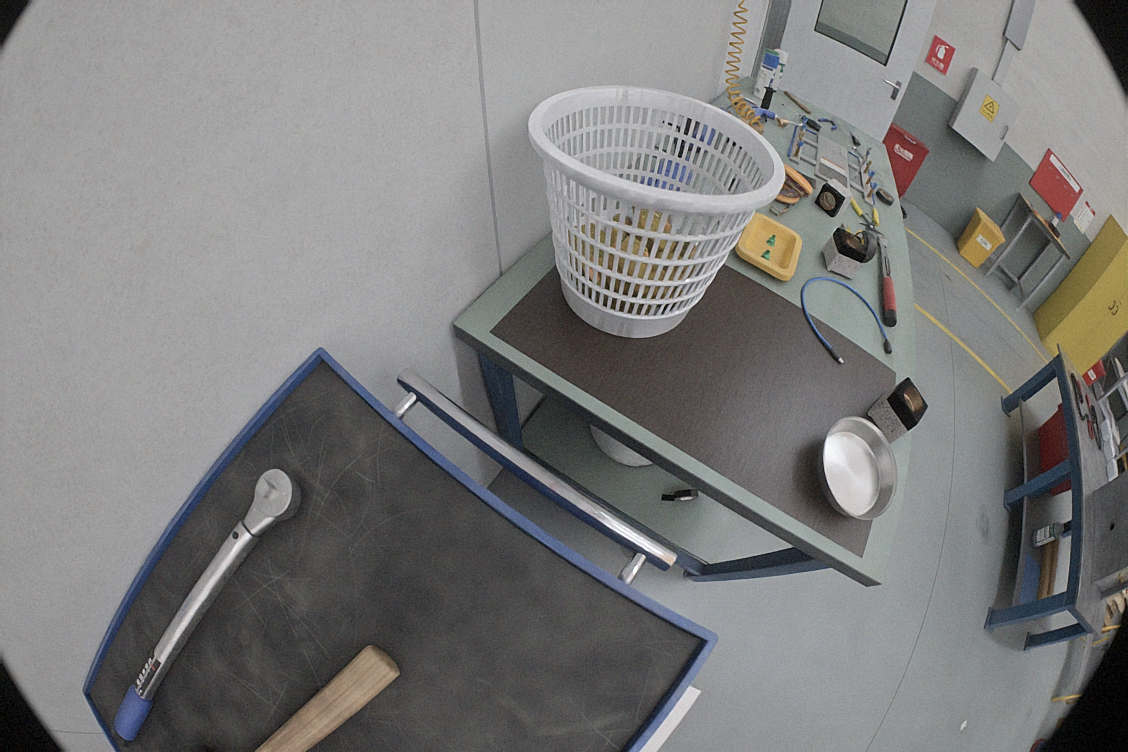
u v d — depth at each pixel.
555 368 0.531
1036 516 0.782
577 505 0.362
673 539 0.973
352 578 0.259
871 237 0.636
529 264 0.637
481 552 0.279
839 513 0.411
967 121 1.486
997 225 1.843
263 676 0.195
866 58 1.548
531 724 0.202
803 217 0.757
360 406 0.344
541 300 0.595
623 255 0.404
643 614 0.252
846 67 1.701
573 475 1.077
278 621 0.228
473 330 0.564
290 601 0.240
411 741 0.186
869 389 0.514
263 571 0.250
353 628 0.236
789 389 0.516
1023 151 1.207
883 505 0.379
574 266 0.483
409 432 0.322
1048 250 1.418
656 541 0.344
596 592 0.263
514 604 0.257
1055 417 0.897
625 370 0.531
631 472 1.081
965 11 0.858
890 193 0.907
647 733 0.189
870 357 0.549
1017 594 0.606
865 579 0.364
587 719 0.205
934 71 1.507
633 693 0.216
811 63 1.848
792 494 0.431
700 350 0.550
